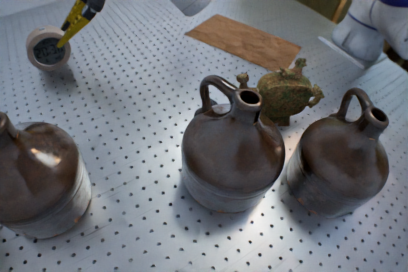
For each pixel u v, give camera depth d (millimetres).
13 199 281
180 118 560
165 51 719
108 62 661
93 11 523
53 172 312
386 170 377
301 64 465
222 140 355
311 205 432
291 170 461
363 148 362
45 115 523
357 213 455
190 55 718
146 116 553
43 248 355
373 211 461
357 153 364
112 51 696
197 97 609
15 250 344
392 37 605
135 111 559
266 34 852
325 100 661
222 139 356
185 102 593
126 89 601
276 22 930
